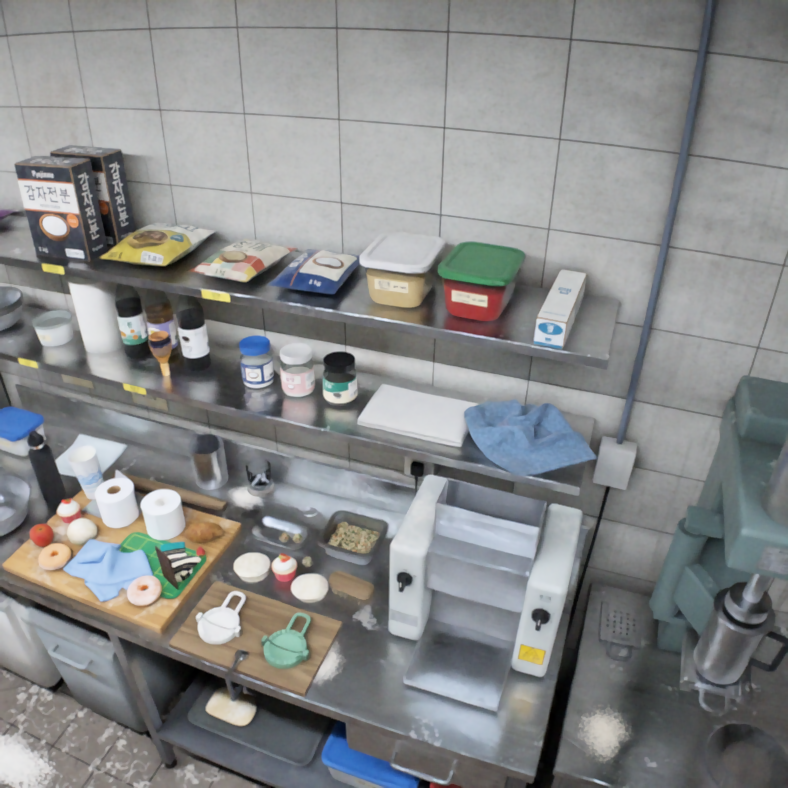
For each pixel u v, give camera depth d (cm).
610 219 143.4
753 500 118.6
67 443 238.0
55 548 187.4
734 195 131.5
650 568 189.4
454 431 160.9
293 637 167.6
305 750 204.2
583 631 180.2
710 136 127.4
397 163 153.8
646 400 162.7
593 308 147.6
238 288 155.7
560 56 129.7
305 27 144.2
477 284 141.0
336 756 190.4
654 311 150.5
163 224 173.3
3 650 231.6
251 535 198.3
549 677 160.3
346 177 160.1
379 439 162.2
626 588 196.5
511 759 143.2
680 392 158.4
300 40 146.2
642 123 130.9
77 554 185.3
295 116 156.3
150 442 235.7
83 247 168.2
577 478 150.2
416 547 151.8
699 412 159.2
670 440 166.0
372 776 185.1
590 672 169.3
